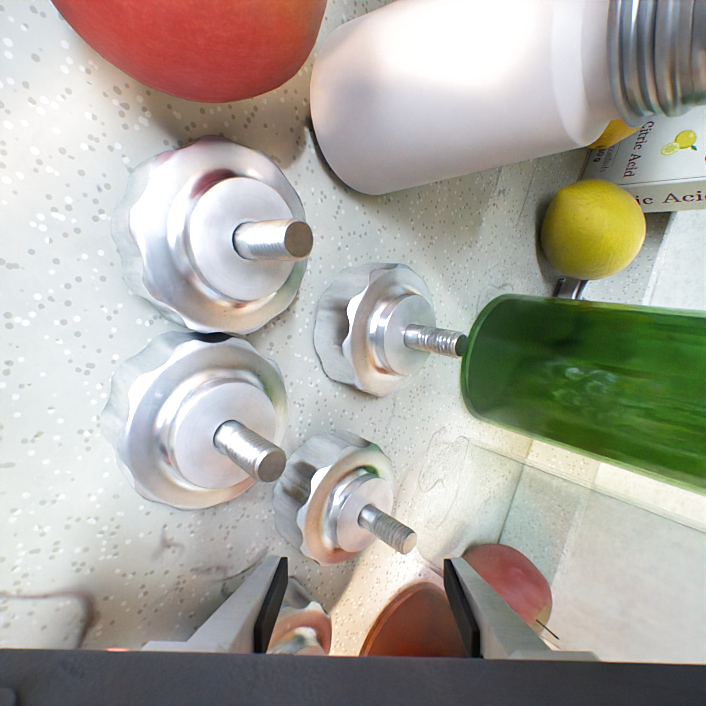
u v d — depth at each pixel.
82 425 0.118
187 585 0.152
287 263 0.118
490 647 0.083
